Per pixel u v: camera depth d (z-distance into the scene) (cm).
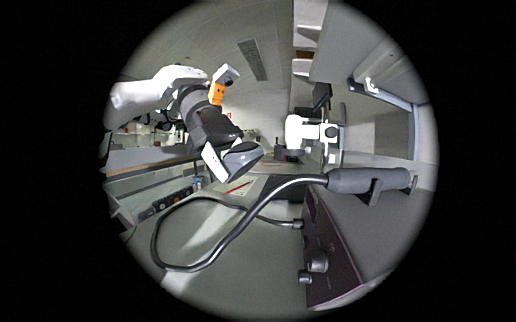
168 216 14.4
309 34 26.9
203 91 14.2
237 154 11.4
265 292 5.1
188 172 244.4
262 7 34.3
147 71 64.7
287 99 236.9
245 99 256.8
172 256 6.4
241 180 45.4
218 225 17.0
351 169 7.5
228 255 10.4
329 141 30.4
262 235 15.8
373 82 7.1
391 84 7.3
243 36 75.1
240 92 254.6
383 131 21.0
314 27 21.0
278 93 238.7
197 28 43.6
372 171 6.7
